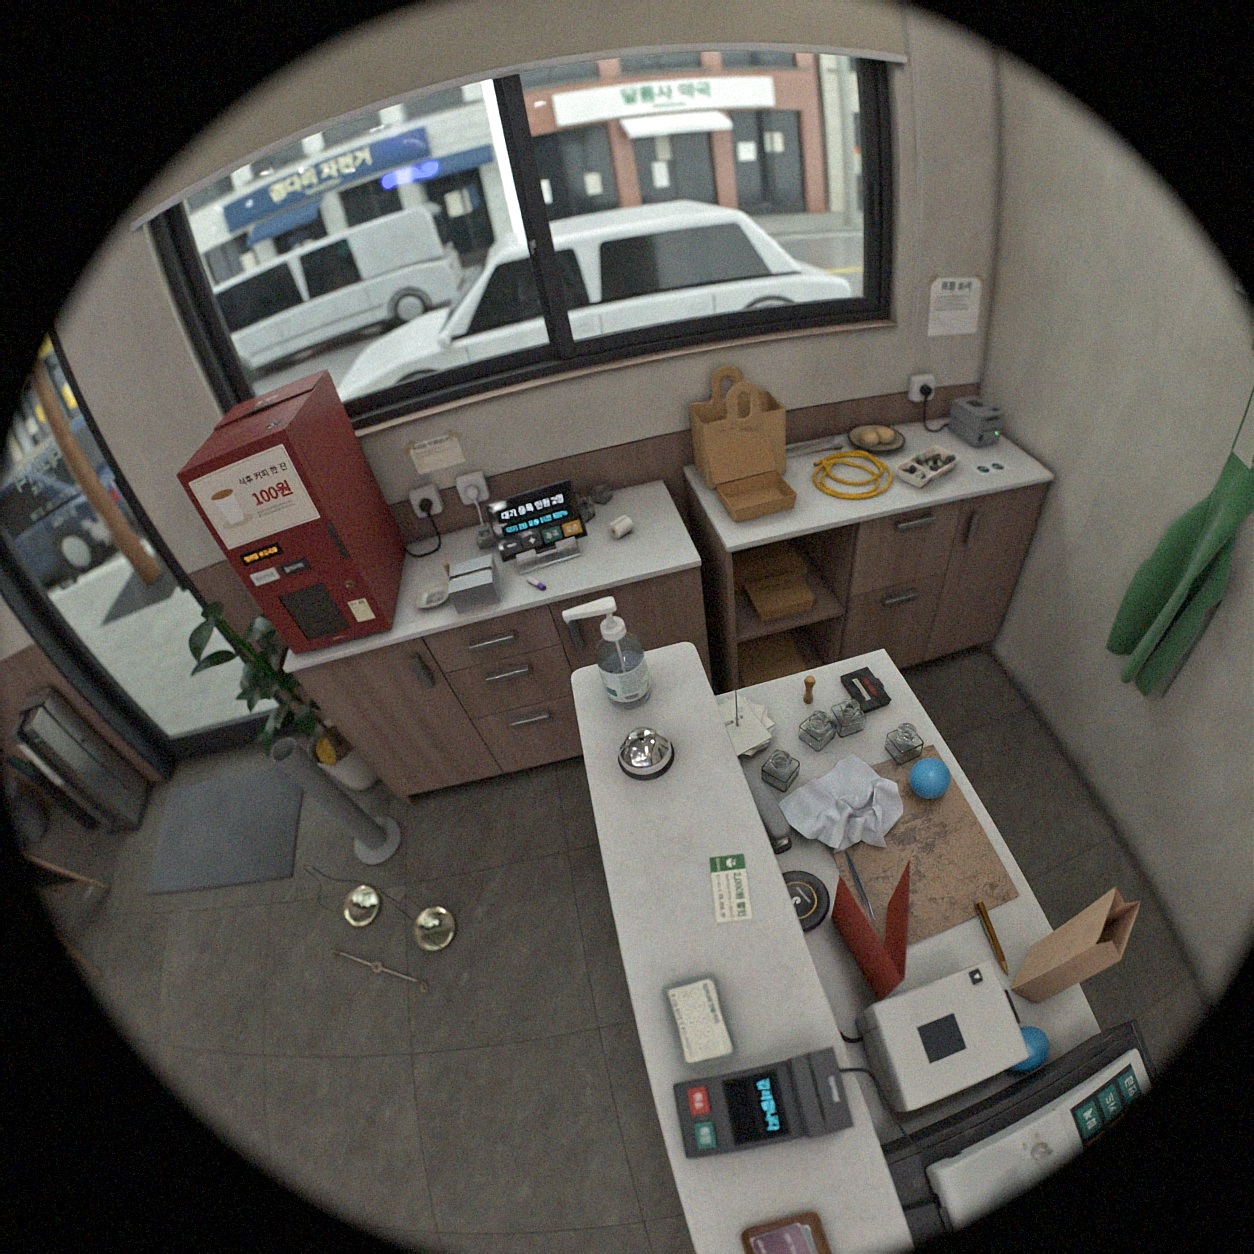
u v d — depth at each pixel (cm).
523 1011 150.9
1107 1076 43.0
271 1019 147.3
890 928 71.6
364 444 153.7
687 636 175.0
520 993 155.0
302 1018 148.5
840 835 84.5
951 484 160.4
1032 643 194.4
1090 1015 59.3
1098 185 97.8
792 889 82.2
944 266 151.4
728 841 74.7
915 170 128.9
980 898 76.6
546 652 166.4
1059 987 57.5
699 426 161.2
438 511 170.8
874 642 196.8
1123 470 131.8
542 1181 113.1
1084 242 113.3
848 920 69.0
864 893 80.2
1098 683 162.1
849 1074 51.5
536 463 171.9
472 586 146.2
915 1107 48.8
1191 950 119.1
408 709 169.5
